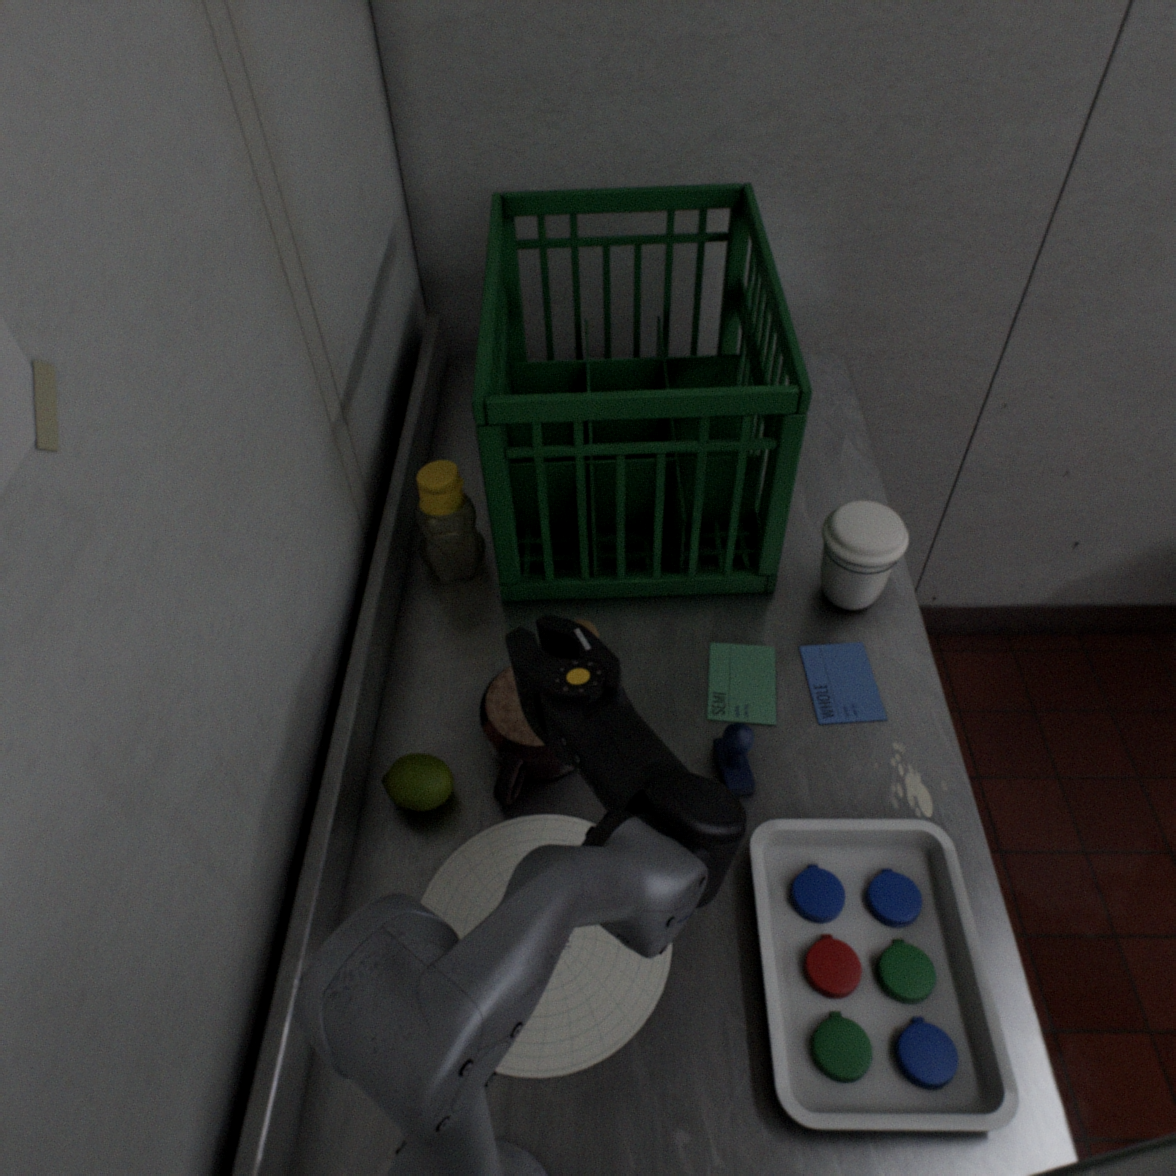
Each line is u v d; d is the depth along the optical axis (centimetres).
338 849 86.2
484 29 116.1
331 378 97.7
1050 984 156.8
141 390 58.5
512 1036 36.8
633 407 89.8
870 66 118.6
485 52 118.1
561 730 70.9
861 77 119.6
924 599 197.7
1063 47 116.7
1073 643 203.7
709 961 83.0
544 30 116.0
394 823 92.8
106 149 54.6
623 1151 73.5
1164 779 181.4
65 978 49.9
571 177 130.1
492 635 108.2
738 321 129.5
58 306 49.8
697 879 55.4
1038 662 200.7
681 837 60.3
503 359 115.7
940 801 92.6
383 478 119.2
